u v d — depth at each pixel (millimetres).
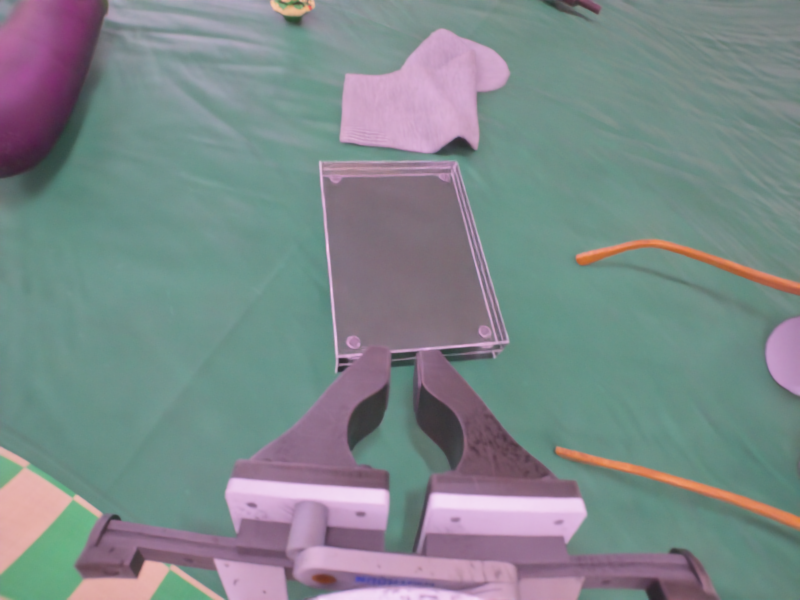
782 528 225
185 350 231
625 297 286
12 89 250
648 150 366
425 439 225
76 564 112
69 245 251
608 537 211
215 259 260
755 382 267
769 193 366
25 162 247
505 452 144
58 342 223
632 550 209
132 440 205
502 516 119
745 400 260
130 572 115
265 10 394
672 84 431
